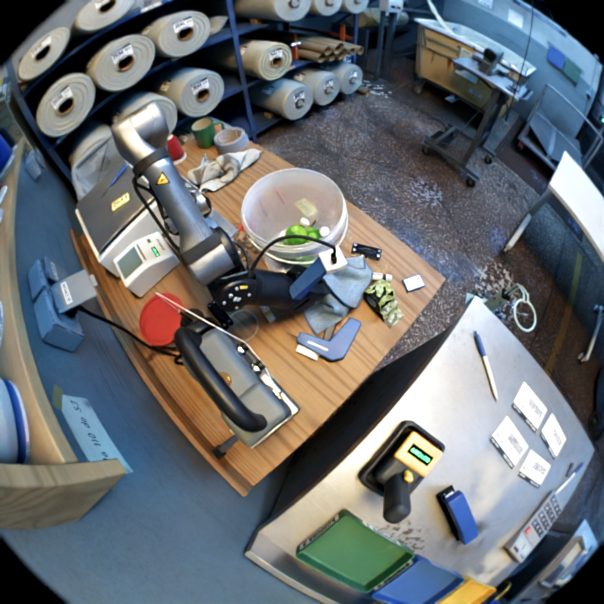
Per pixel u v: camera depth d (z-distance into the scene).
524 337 1.386
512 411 0.410
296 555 0.316
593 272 1.524
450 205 1.715
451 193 1.753
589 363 1.268
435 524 0.348
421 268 0.700
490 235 1.632
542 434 0.382
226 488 0.467
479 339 0.453
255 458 0.559
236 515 0.394
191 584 0.159
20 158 0.254
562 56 0.786
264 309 0.657
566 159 0.997
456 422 0.415
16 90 0.272
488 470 0.375
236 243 0.445
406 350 1.403
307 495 0.386
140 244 0.662
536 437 0.383
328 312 0.639
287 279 0.530
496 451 0.387
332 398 0.602
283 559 0.313
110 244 0.625
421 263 0.705
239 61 1.233
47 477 0.073
